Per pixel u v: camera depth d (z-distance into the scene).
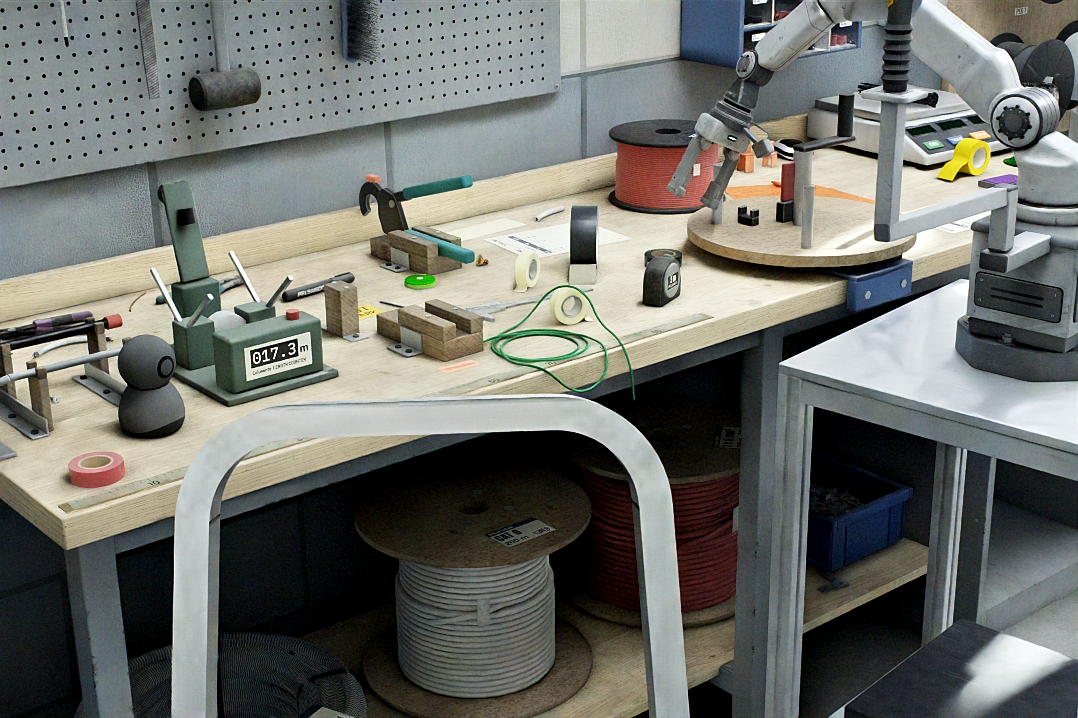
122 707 1.971
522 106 3.012
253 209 2.702
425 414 1.211
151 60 2.438
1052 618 3.381
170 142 2.553
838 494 3.328
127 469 1.931
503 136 3.001
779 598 2.546
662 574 1.222
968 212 2.102
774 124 3.437
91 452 1.932
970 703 2.620
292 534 2.929
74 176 2.485
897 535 3.261
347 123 2.755
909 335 2.524
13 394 2.117
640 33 3.154
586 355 2.276
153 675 2.587
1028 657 2.751
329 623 3.038
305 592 2.984
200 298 2.285
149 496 1.871
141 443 2.005
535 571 2.716
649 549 1.221
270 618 2.947
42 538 2.609
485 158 2.987
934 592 2.965
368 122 2.782
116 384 2.153
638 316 2.436
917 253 2.725
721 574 3.002
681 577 2.967
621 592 3.002
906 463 3.250
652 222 2.928
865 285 2.593
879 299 2.626
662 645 1.223
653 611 1.222
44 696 2.688
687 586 2.977
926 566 3.184
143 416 2.003
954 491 2.876
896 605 3.358
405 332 2.313
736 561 3.028
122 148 2.504
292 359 2.168
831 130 3.444
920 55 2.387
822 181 3.194
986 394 2.288
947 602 2.959
